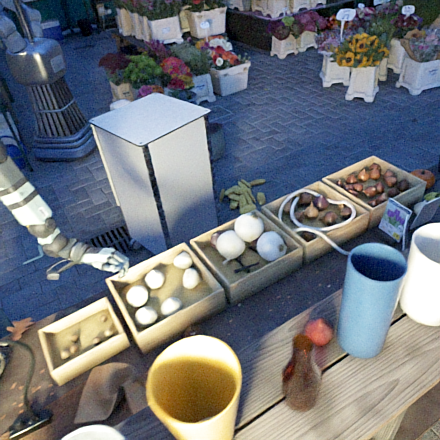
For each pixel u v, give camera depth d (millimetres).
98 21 7651
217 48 4164
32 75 2984
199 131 1880
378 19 4246
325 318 739
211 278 1057
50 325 1016
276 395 633
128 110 1965
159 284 1095
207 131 1912
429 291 649
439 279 622
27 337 1066
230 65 4158
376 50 3460
